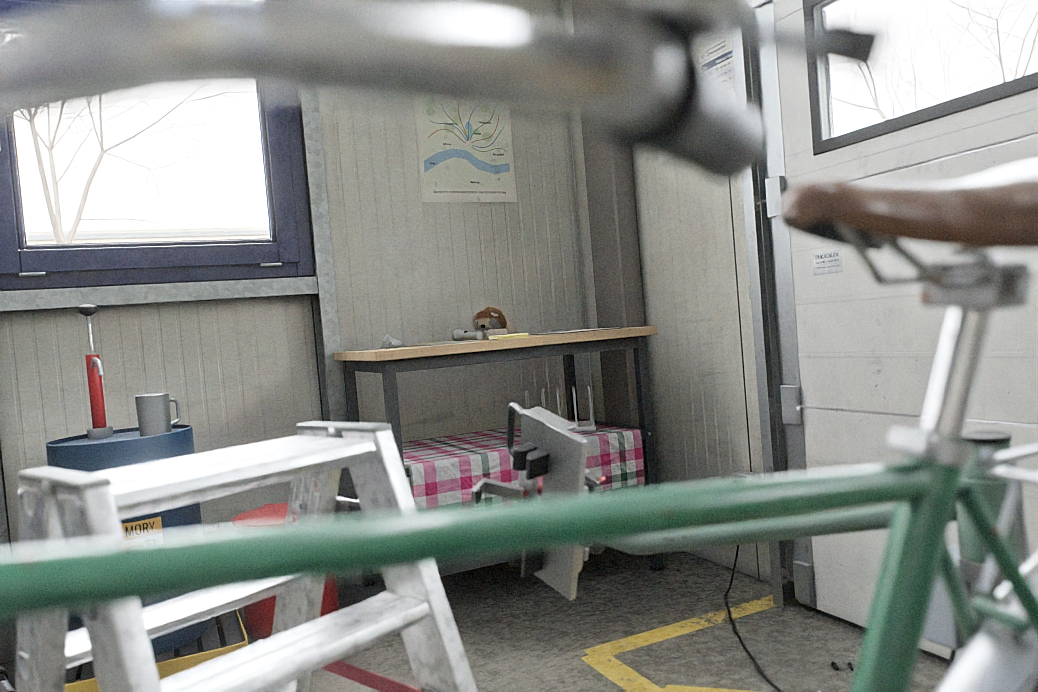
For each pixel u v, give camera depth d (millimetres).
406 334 3104
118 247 2554
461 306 3205
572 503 385
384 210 3069
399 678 2058
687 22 189
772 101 2227
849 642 2049
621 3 189
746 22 185
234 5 157
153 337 2715
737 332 2571
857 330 2032
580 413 3442
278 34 160
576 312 3437
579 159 3384
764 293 2345
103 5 162
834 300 2090
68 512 864
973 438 1043
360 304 3026
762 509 432
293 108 2810
